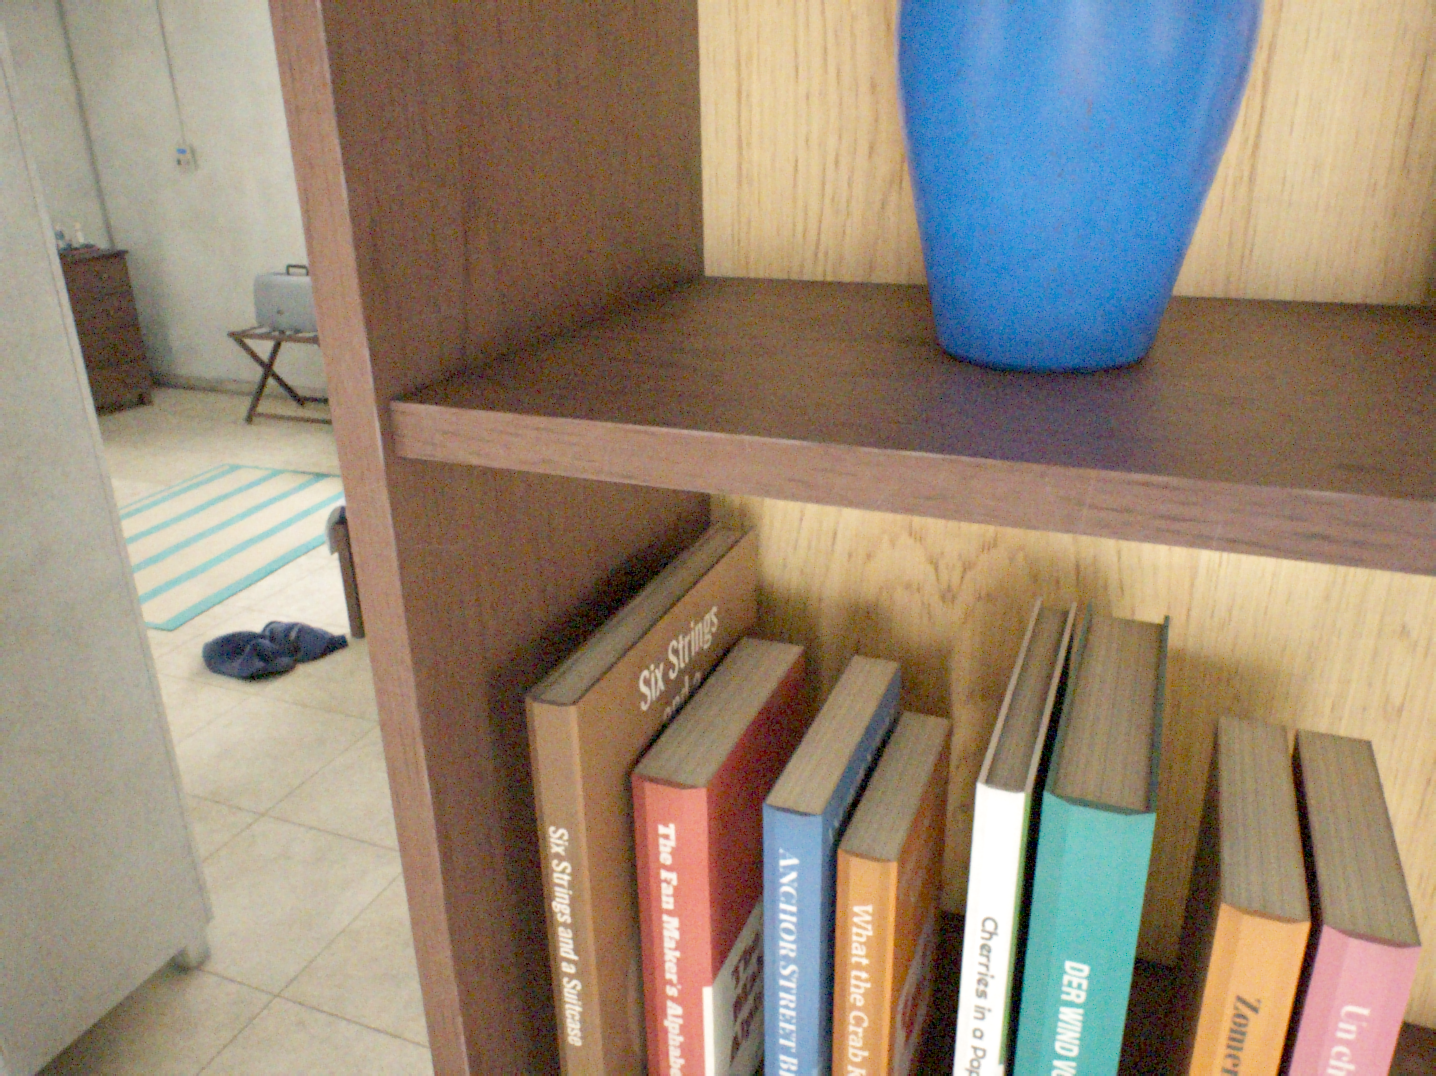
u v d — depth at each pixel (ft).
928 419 1.040
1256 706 1.774
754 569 1.855
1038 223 1.100
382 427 1.140
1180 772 1.862
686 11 1.677
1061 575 1.818
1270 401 1.072
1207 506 0.873
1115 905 1.188
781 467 1.000
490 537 1.354
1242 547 0.874
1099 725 1.324
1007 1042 1.359
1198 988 1.320
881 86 1.654
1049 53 1.018
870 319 1.486
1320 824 1.320
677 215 1.737
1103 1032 1.256
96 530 6.193
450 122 1.182
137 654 6.553
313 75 1.016
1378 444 0.941
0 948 5.965
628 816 1.495
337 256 1.077
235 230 20.130
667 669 1.558
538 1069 1.656
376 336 1.114
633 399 1.129
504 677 1.426
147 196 20.621
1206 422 1.011
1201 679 1.792
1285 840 1.294
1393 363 1.201
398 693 1.260
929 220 1.195
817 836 1.368
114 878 6.599
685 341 1.382
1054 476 0.910
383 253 1.109
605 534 1.642
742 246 1.823
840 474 0.981
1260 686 1.760
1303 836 1.355
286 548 14.037
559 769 1.343
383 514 1.173
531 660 1.485
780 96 1.715
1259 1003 1.211
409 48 1.107
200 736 9.971
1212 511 0.873
